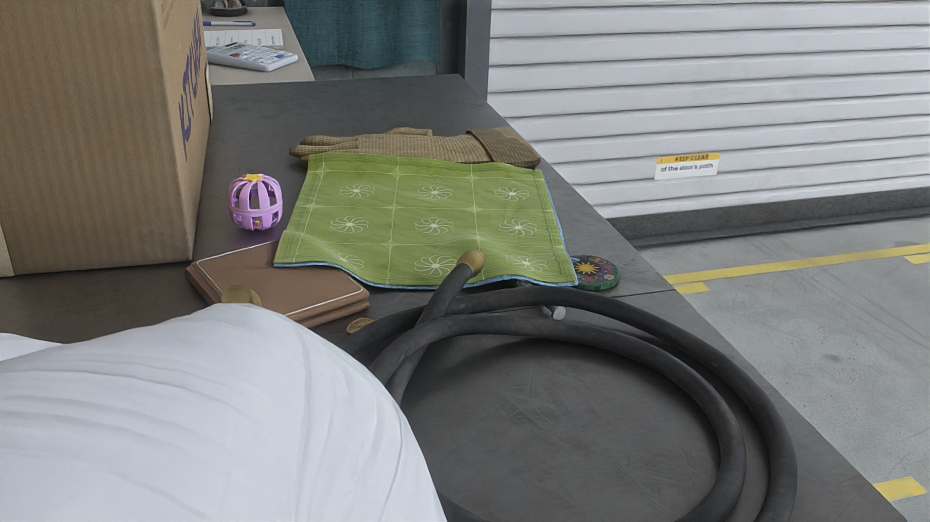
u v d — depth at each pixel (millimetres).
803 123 2585
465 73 2150
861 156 2700
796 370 2007
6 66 525
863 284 2409
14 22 514
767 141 2561
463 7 2097
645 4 2228
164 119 566
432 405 479
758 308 2266
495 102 2237
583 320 567
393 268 619
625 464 440
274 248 615
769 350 2082
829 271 2474
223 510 178
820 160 2658
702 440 459
